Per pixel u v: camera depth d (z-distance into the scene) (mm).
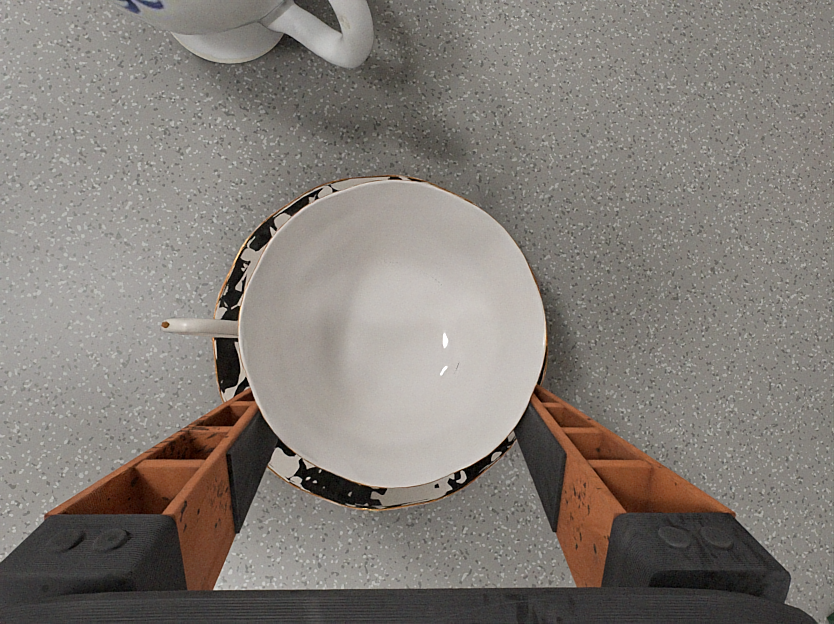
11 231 168
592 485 86
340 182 168
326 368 155
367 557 174
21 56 174
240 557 168
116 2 127
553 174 197
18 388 164
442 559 177
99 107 176
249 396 128
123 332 170
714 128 209
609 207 199
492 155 194
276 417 119
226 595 55
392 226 145
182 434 103
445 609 53
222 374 158
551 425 110
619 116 203
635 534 73
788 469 199
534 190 195
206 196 178
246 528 169
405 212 137
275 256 123
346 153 186
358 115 188
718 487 194
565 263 194
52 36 176
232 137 181
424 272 160
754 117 212
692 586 67
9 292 166
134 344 170
